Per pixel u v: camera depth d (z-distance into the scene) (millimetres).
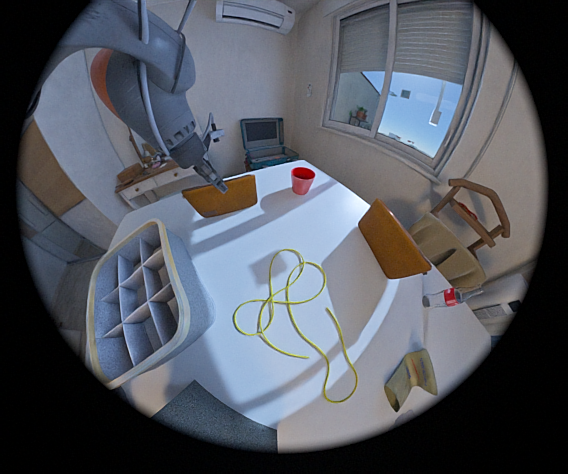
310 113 1007
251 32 402
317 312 131
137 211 260
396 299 100
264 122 1158
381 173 585
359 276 183
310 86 811
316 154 1158
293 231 305
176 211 317
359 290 154
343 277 190
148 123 64
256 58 637
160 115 72
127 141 382
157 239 181
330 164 1021
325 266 219
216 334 74
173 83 55
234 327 97
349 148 772
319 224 326
